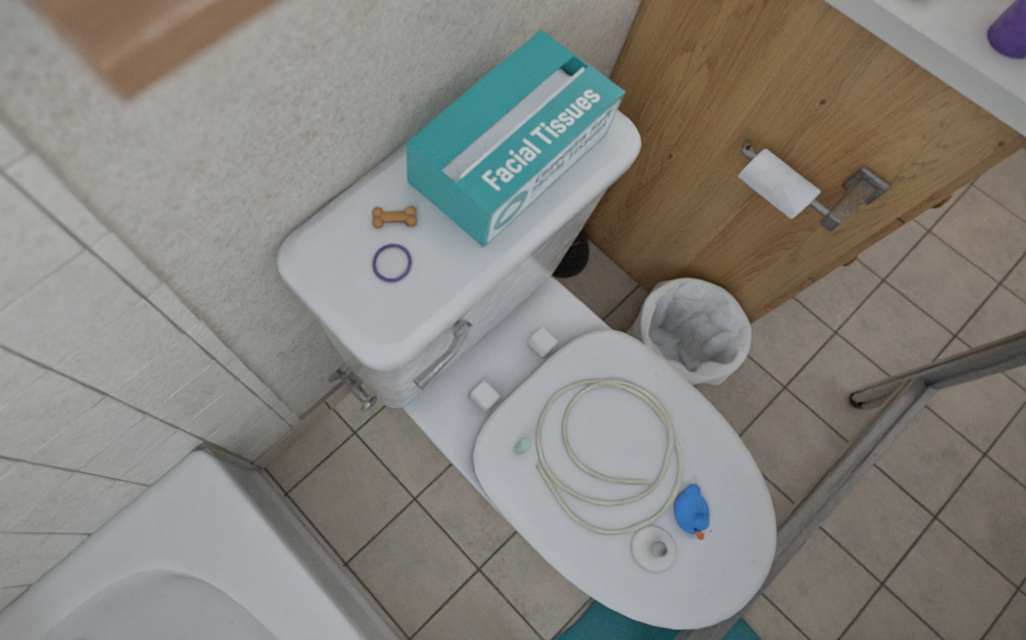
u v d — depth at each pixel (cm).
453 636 126.4
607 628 125.8
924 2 71.2
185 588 108.8
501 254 68.8
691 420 96.9
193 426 91.5
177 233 57.7
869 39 75.5
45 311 51.4
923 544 132.1
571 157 69.3
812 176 94.3
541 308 107.9
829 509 113.1
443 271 68.1
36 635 90.1
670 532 91.4
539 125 65.2
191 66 45.0
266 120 55.0
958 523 133.5
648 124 112.8
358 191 71.3
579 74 67.3
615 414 97.0
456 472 136.9
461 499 135.0
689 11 91.2
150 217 53.5
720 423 97.0
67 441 69.1
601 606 127.1
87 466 76.9
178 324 67.8
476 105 66.1
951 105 73.6
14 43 35.1
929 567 130.7
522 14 73.5
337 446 138.7
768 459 137.8
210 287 68.6
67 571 92.8
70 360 58.7
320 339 105.3
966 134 74.5
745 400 142.1
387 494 135.3
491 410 102.2
